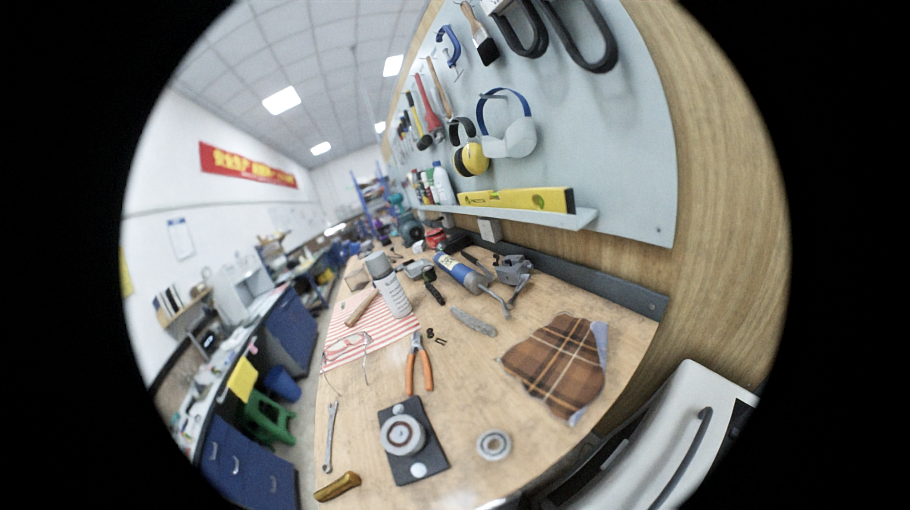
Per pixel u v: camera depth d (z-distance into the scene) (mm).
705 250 130
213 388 299
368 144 7028
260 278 1577
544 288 467
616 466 101
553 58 200
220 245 1186
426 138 741
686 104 75
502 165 488
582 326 317
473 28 240
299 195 4581
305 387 1221
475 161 487
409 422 218
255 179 2210
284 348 1184
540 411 209
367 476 147
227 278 925
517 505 164
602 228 305
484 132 432
